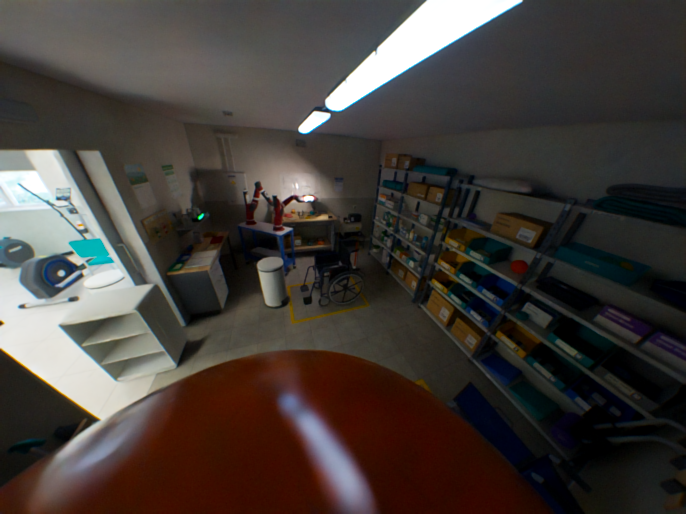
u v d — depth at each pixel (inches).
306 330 93.04
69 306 92.76
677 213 32.98
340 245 112.22
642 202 39.63
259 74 39.29
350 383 4.39
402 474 2.59
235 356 77.91
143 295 60.31
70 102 43.54
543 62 26.09
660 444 34.82
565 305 51.76
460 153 90.85
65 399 36.50
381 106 58.79
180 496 2.02
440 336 94.44
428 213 116.90
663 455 31.62
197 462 2.38
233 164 126.05
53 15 20.26
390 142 144.84
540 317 59.68
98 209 56.32
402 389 4.87
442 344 90.15
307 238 172.65
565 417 57.38
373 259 164.19
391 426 3.37
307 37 25.88
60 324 48.41
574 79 29.31
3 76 30.68
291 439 2.78
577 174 53.98
